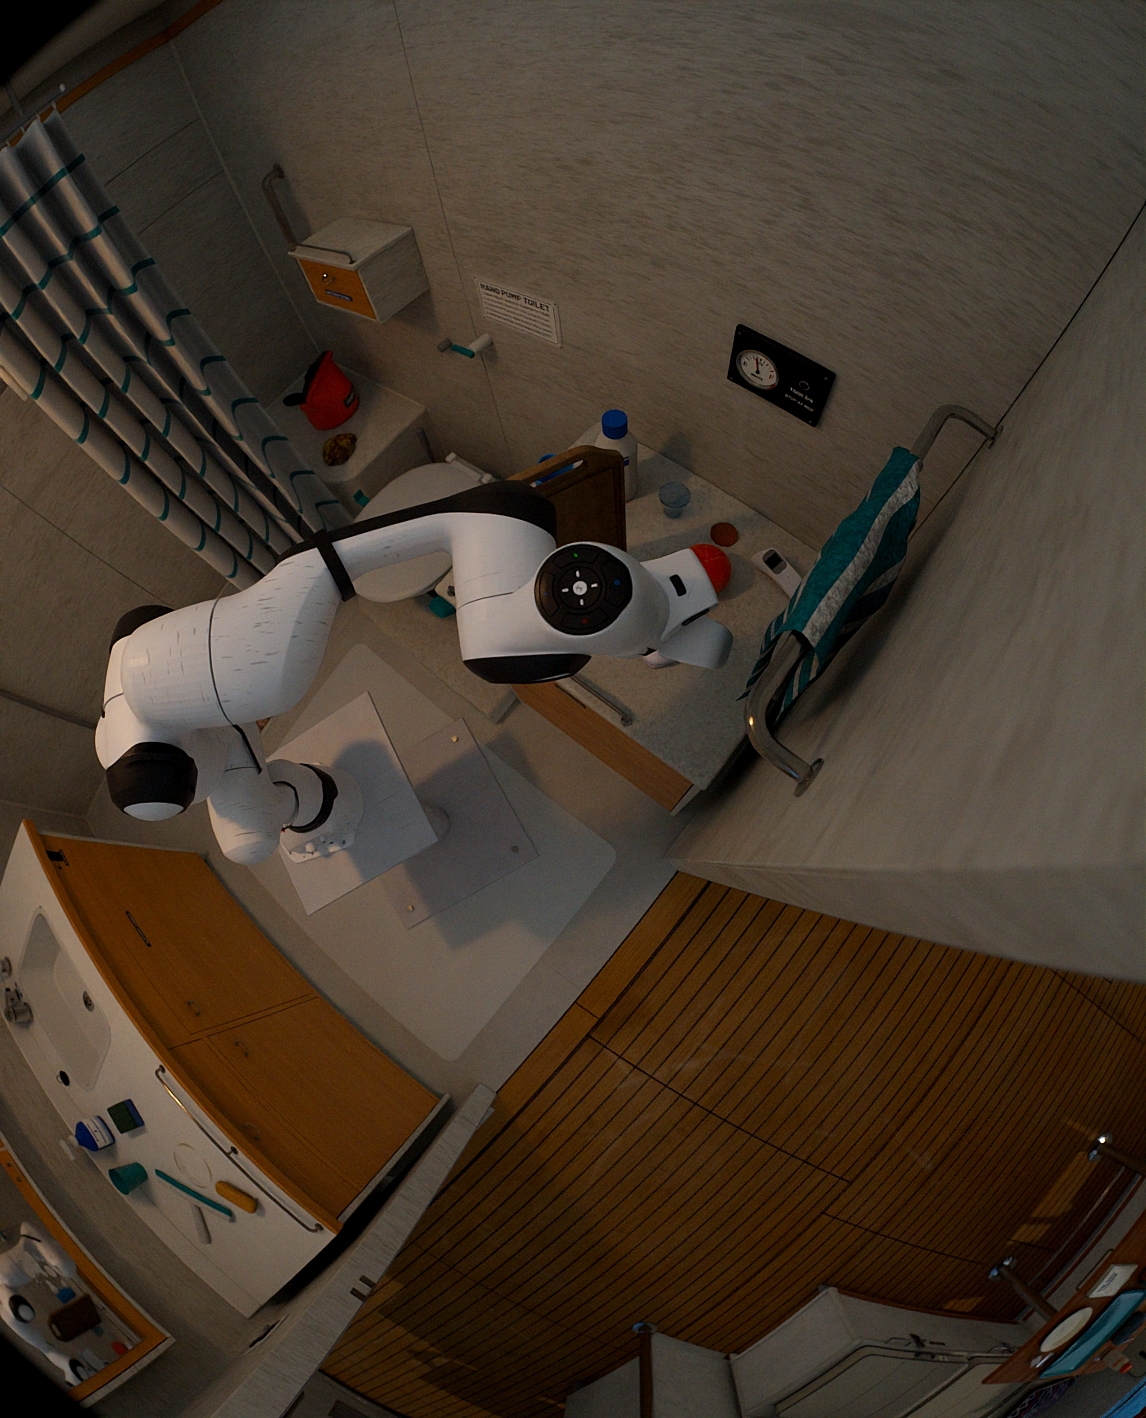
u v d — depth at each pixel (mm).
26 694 1170
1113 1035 1441
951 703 217
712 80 330
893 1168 1380
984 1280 1167
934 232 378
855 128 315
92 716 1520
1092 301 292
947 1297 1162
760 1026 1534
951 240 374
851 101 286
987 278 385
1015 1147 1358
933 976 1554
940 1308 1145
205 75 380
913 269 436
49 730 1328
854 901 261
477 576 474
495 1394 1049
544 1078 1495
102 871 1031
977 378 503
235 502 1114
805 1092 1474
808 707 748
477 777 1703
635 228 598
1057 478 222
